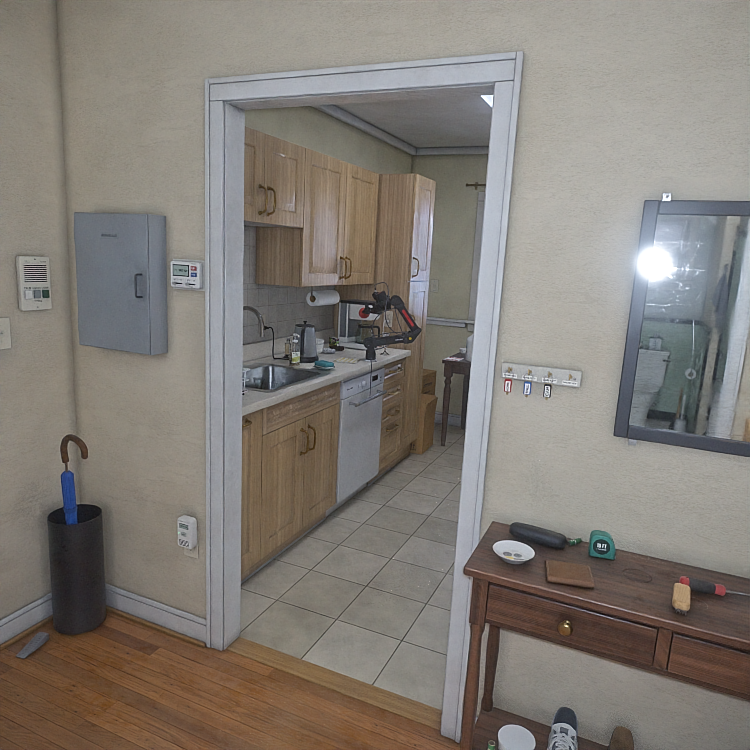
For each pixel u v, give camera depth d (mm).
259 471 2774
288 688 2198
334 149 4229
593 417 1666
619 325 1601
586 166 1574
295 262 3428
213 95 1994
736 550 1569
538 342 1696
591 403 1662
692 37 1435
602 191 1568
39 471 2409
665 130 1488
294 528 3146
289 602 2736
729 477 1549
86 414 2504
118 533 2537
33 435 2364
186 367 2242
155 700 2107
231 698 2134
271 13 1876
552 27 1556
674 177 1496
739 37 1398
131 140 2182
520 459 1770
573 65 1550
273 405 2812
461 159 5374
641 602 1413
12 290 2211
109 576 2603
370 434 3889
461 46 1657
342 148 4332
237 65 1954
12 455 2293
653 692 1715
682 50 1447
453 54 1669
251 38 1918
